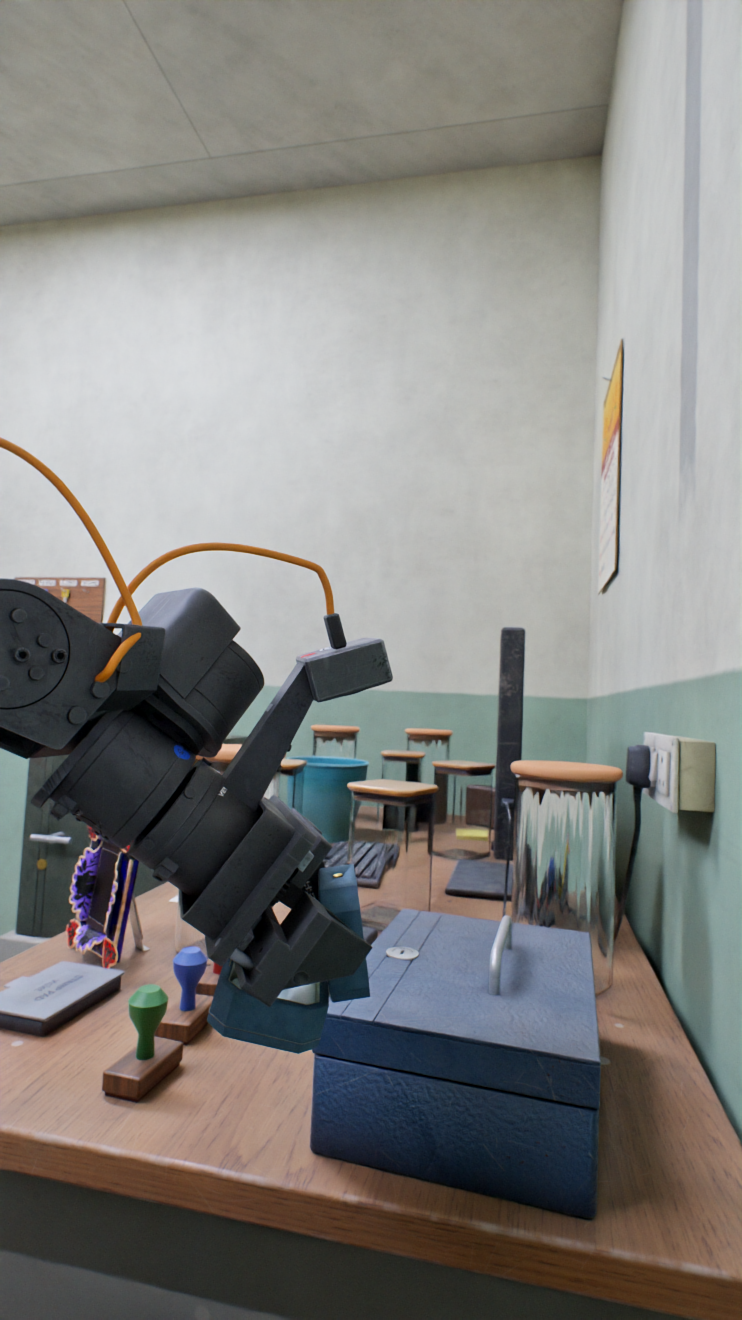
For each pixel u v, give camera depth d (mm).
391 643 2065
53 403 2375
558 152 2040
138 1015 519
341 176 2171
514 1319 416
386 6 1637
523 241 2070
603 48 1716
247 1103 504
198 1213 461
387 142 2032
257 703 2140
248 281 2253
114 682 310
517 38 1700
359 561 2105
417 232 2142
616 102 1679
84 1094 506
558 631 1966
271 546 2169
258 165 2142
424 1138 431
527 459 2020
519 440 2029
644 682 1047
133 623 316
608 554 1477
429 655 2039
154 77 1853
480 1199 416
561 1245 386
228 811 339
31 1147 458
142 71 1837
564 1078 411
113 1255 472
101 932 759
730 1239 393
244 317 2246
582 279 2024
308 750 2095
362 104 1907
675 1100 534
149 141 2068
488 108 1902
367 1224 409
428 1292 427
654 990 747
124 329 2338
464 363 2080
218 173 2182
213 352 2261
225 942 307
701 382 754
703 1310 369
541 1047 420
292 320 2210
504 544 2016
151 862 333
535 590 1988
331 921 313
